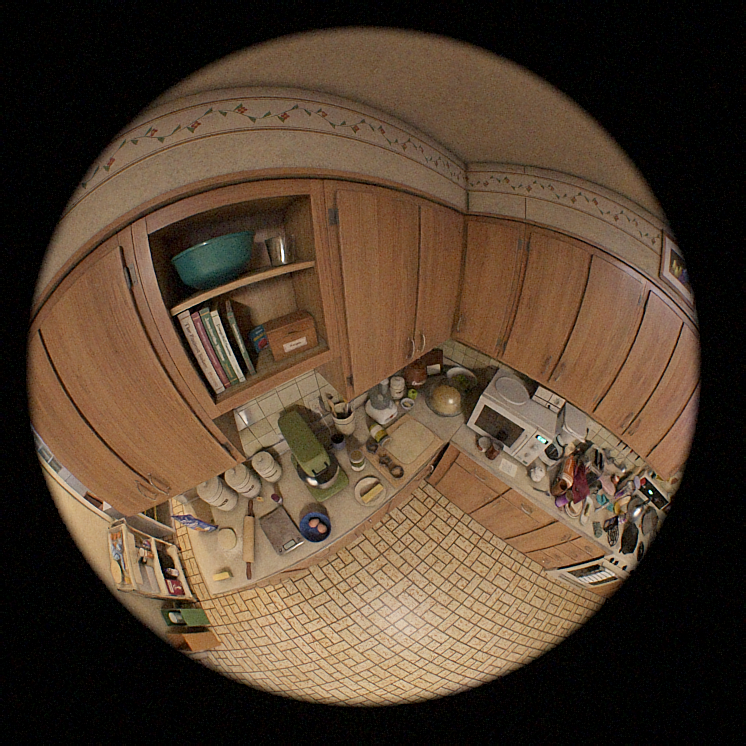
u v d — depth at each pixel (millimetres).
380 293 606
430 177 465
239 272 405
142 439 254
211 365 409
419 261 662
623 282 206
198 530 505
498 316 839
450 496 1338
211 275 327
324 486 754
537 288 604
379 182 380
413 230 561
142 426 252
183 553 718
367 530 1210
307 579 897
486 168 456
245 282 369
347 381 716
